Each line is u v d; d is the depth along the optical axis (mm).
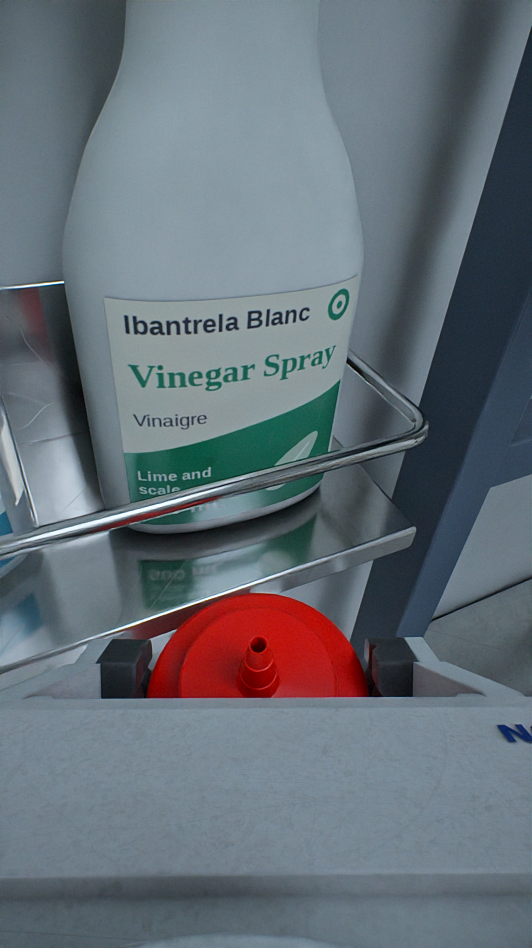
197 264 137
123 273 136
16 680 163
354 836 62
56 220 192
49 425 236
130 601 179
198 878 57
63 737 81
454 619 567
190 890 57
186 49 116
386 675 127
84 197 135
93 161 131
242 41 116
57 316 209
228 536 204
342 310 168
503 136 204
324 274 155
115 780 72
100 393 162
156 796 69
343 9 191
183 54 116
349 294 166
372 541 208
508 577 601
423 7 203
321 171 139
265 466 190
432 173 248
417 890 58
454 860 59
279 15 117
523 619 574
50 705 90
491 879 58
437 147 241
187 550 198
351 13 193
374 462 362
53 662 166
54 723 84
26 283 199
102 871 58
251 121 125
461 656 534
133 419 163
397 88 217
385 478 379
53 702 92
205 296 143
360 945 52
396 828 64
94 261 137
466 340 244
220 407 167
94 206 132
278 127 128
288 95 126
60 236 195
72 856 60
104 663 125
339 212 148
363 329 287
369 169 233
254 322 153
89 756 77
